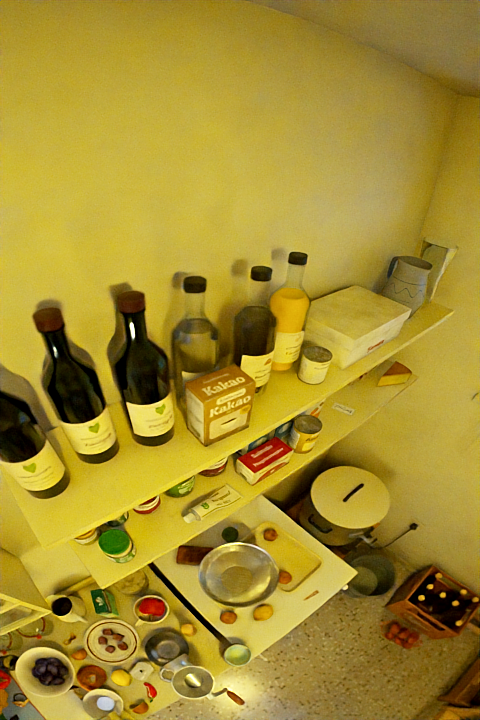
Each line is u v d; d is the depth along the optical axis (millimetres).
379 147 679
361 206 779
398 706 1191
